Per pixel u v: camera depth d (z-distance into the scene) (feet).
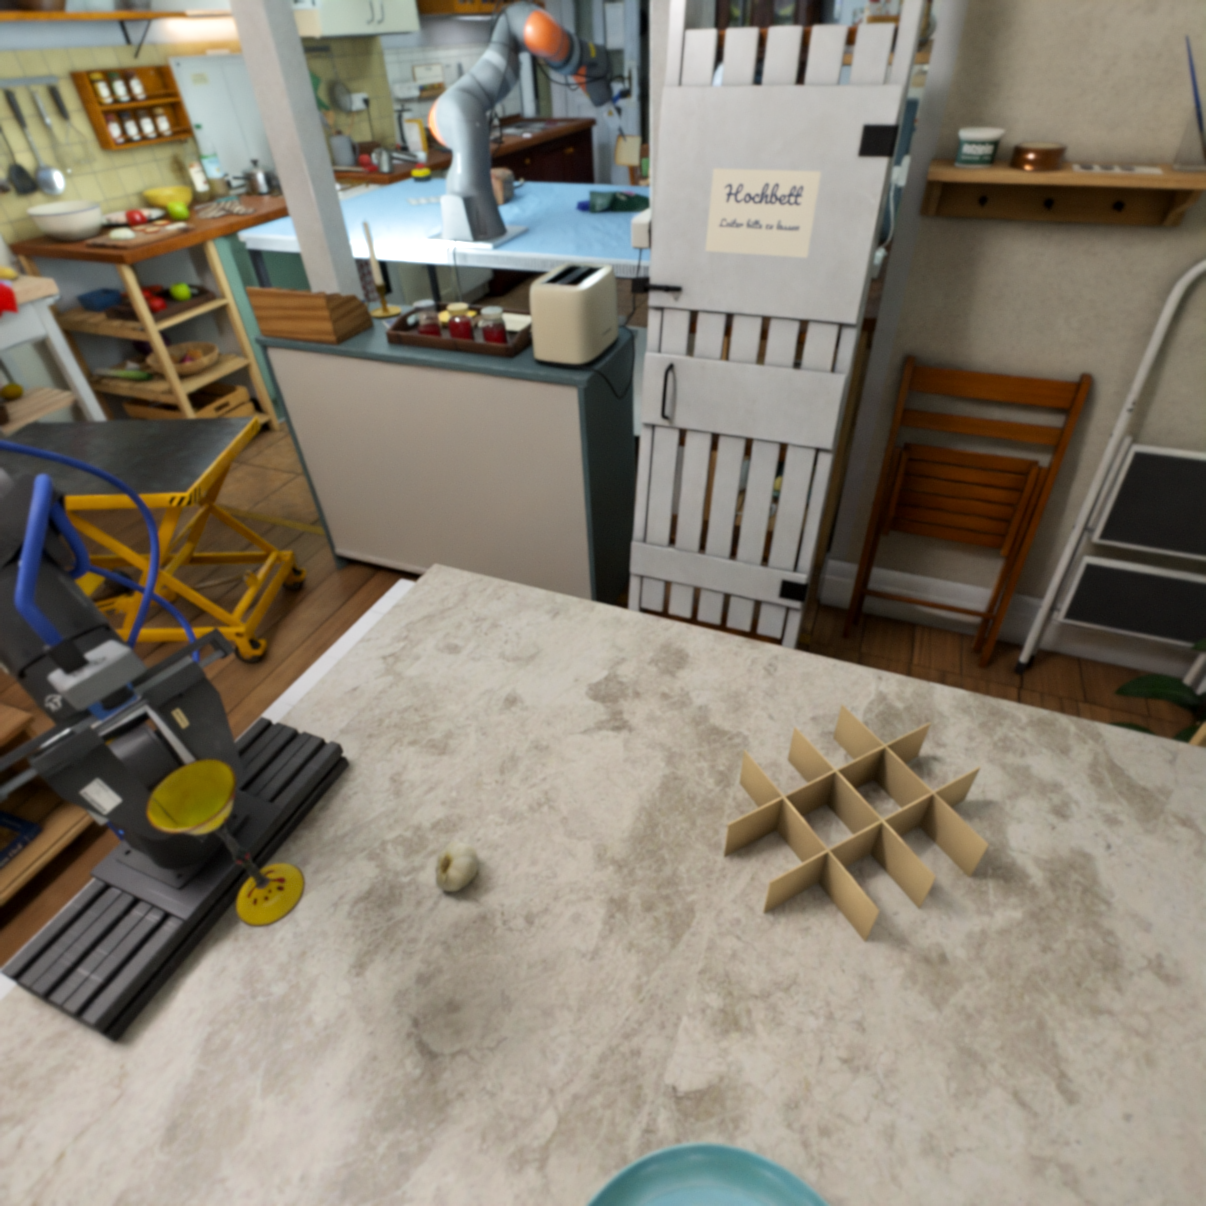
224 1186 1.756
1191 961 2.099
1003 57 4.650
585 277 5.968
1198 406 5.434
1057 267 5.227
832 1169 1.747
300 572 8.145
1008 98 4.762
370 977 2.133
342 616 7.829
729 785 2.627
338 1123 1.850
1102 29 4.410
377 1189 1.743
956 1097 1.855
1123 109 4.593
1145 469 5.608
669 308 5.114
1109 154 4.748
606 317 5.987
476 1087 1.904
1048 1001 2.027
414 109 15.635
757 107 4.392
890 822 2.316
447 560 7.761
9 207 9.111
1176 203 4.629
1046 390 5.652
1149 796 2.538
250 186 11.608
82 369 10.184
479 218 8.581
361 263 12.231
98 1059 1.983
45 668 1.358
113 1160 1.803
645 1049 1.962
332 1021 2.041
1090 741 2.735
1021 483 6.102
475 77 8.046
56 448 6.609
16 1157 1.814
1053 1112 1.824
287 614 7.883
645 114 21.406
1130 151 4.702
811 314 4.767
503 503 6.945
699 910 2.263
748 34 4.281
